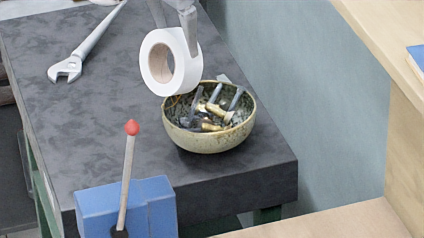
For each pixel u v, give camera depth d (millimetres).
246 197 2047
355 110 2101
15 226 3031
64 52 2332
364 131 2080
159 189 1664
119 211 1619
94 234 1643
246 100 2090
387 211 1918
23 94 2220
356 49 2036
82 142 2094
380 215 1911
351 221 1901
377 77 1970
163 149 2070
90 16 2439
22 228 3040
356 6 1417
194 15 1895
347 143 2176
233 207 2051
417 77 1291
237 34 2737
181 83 1975
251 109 2077
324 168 2332
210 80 2112
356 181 2171
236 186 2027
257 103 2172
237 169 2019
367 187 2122
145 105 2178
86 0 2692
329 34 2150
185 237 2400
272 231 1889
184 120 2080
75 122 2143
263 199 2061
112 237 1636
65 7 2670
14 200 3114
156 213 1662
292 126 2476
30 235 3275
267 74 2573
